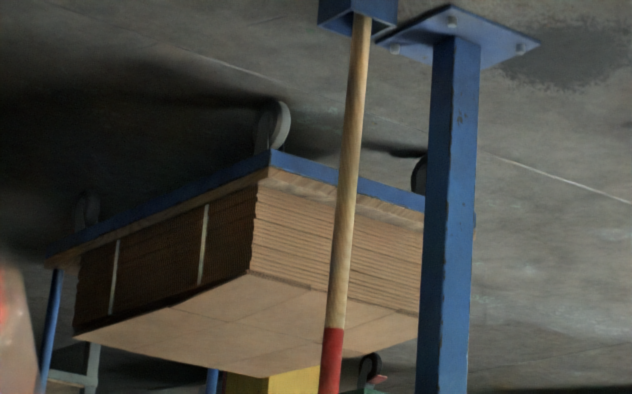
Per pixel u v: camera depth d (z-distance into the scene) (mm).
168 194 3024
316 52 2645
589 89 2713
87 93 2908
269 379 3667
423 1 2423
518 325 4394
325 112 2912
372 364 4823
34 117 3053
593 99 2755
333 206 2855
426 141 3021
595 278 3869
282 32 2576
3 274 4267
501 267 3836
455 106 2479
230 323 3005
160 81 2824
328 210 2849
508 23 2478
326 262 2821
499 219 3464
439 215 2431
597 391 5194
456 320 2382
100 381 5645
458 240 2420
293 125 2991
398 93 2795
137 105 2949
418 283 2946
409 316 2925
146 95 2896
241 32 2588
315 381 3746
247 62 2709
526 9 2424
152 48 2680
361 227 2890
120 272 3132
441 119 2489
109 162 3283
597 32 2486
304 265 2789
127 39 2651
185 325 3052
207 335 3121
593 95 2737
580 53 2569
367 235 2895
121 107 2965
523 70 2654
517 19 2461
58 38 2669
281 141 2830
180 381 5533
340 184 2269
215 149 3156
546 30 2493
